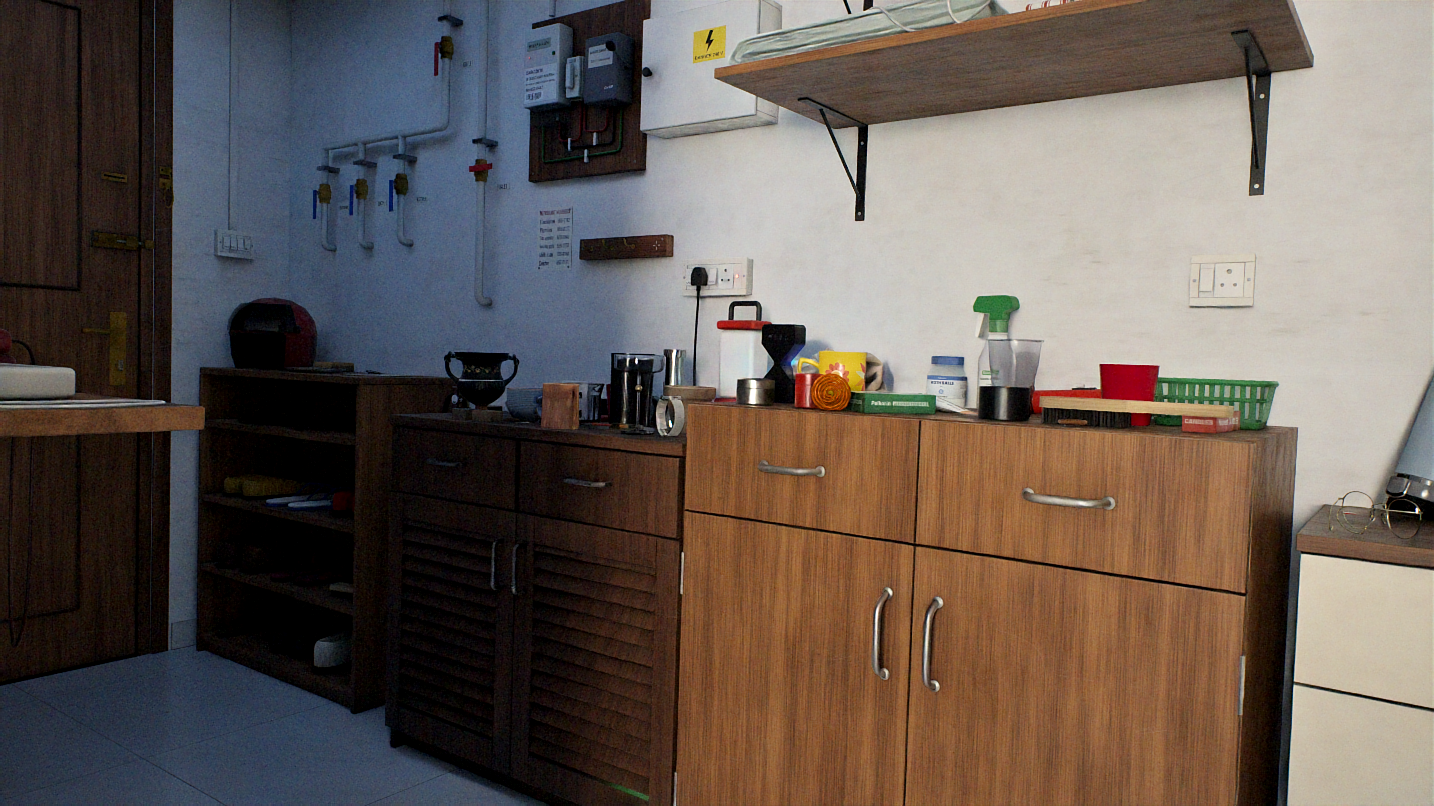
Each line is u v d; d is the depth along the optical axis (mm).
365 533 2618
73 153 2844
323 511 2846
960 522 1459
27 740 2396
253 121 3253
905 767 1522
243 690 2778
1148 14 1378
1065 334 1830
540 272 2653
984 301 1846
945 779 1480
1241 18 1384
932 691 1488
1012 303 1804
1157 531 1298
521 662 2109
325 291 3253
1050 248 1844
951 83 1741
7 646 2777
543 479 2060
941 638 1480
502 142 2734
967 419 1516
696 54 2210
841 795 1586
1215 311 1681
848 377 1737
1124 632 1325
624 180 2469
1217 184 1677
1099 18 1399
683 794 1779
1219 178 1675
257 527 3244
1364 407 1559
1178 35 1460
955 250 1955
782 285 2197
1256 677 1355
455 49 2845
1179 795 1288
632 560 1917
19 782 2171
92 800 2095
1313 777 1265
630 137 2426
